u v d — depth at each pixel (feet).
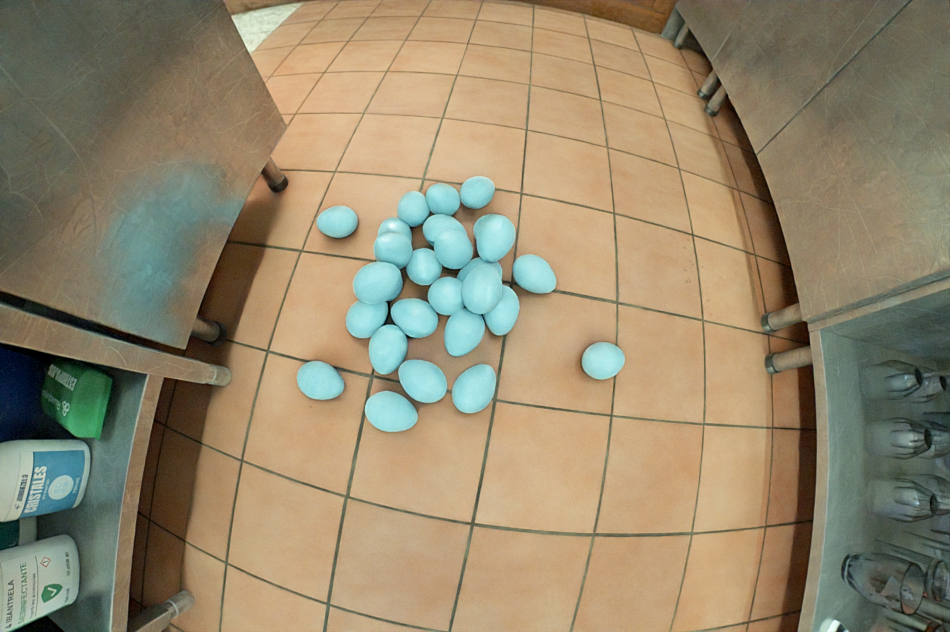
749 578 1.166
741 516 1.304
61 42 0.418
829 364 1.091
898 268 0.709
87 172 0.631
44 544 0.640
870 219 0.838
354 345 1.676
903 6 0.500
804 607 0.757
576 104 2.293
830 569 0.761
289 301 1.758
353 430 1.536
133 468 0.933
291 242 1.883
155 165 0.886
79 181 0.613
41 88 0.419
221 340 1.653
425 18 2.824
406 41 2.638
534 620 1.204
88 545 0.772
